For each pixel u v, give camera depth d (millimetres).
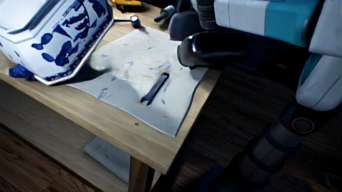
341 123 2038
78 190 1105
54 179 1126
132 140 416
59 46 431
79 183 1134
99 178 935
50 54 421
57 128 1102
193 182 1261
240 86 2227
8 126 1058
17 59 442
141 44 752
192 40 559
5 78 514
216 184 949
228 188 844
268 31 371
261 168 682
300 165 1522
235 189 811
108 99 494
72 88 503
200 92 588
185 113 506
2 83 1286
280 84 2427
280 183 1370
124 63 632
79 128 1128
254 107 1977
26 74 465
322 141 1775
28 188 1068
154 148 411
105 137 435
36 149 1041
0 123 1088
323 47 295
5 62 534
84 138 1084
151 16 1008
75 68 483
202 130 1614
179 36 664
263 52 2284
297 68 2594
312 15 296
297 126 535
